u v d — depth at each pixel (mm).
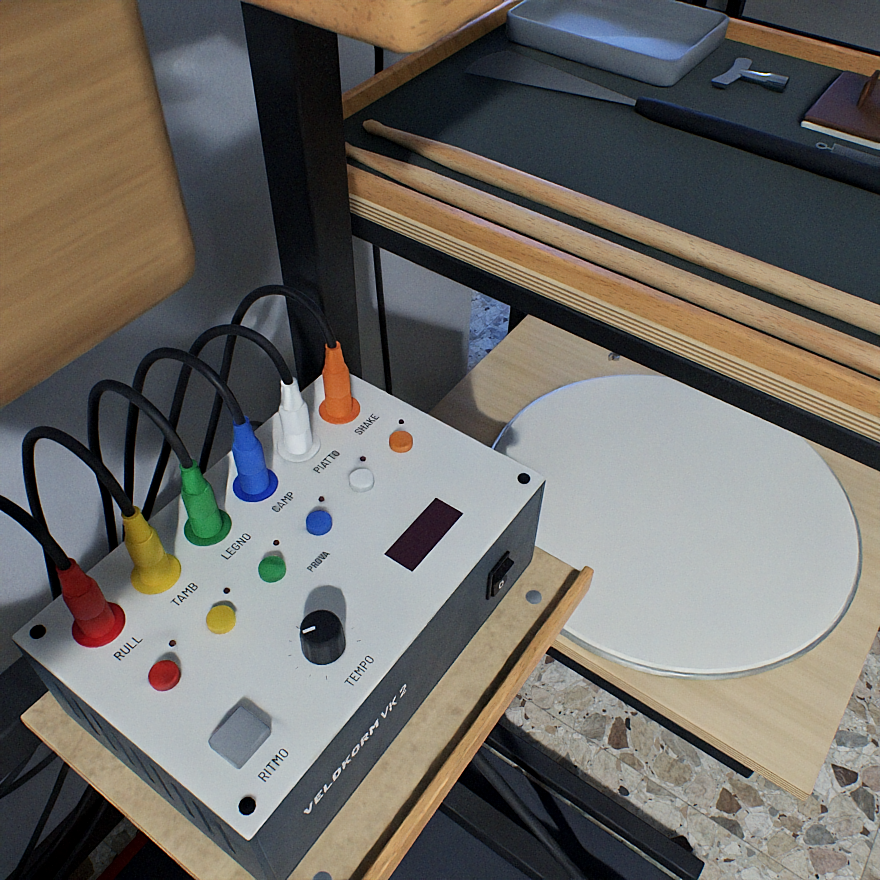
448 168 555
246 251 684
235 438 374
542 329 999
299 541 381
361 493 400
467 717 408
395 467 411
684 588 750
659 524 797
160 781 345
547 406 900
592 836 897
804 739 670
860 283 478
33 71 63
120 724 323
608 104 617
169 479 733
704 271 484
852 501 832
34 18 61
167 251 82
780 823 915
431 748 397
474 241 496
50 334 75
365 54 696
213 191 624
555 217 518
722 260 473
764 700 691
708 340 440
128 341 621
